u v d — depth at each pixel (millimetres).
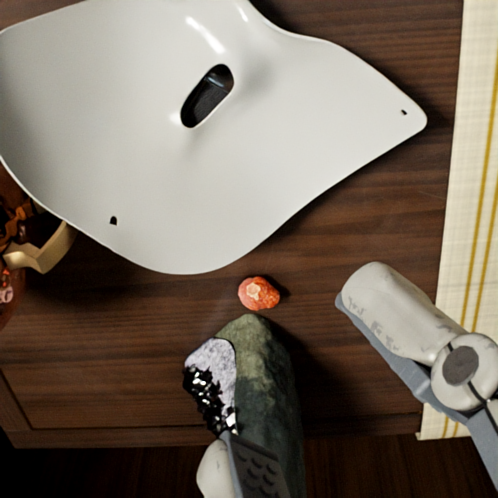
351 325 372
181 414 429
